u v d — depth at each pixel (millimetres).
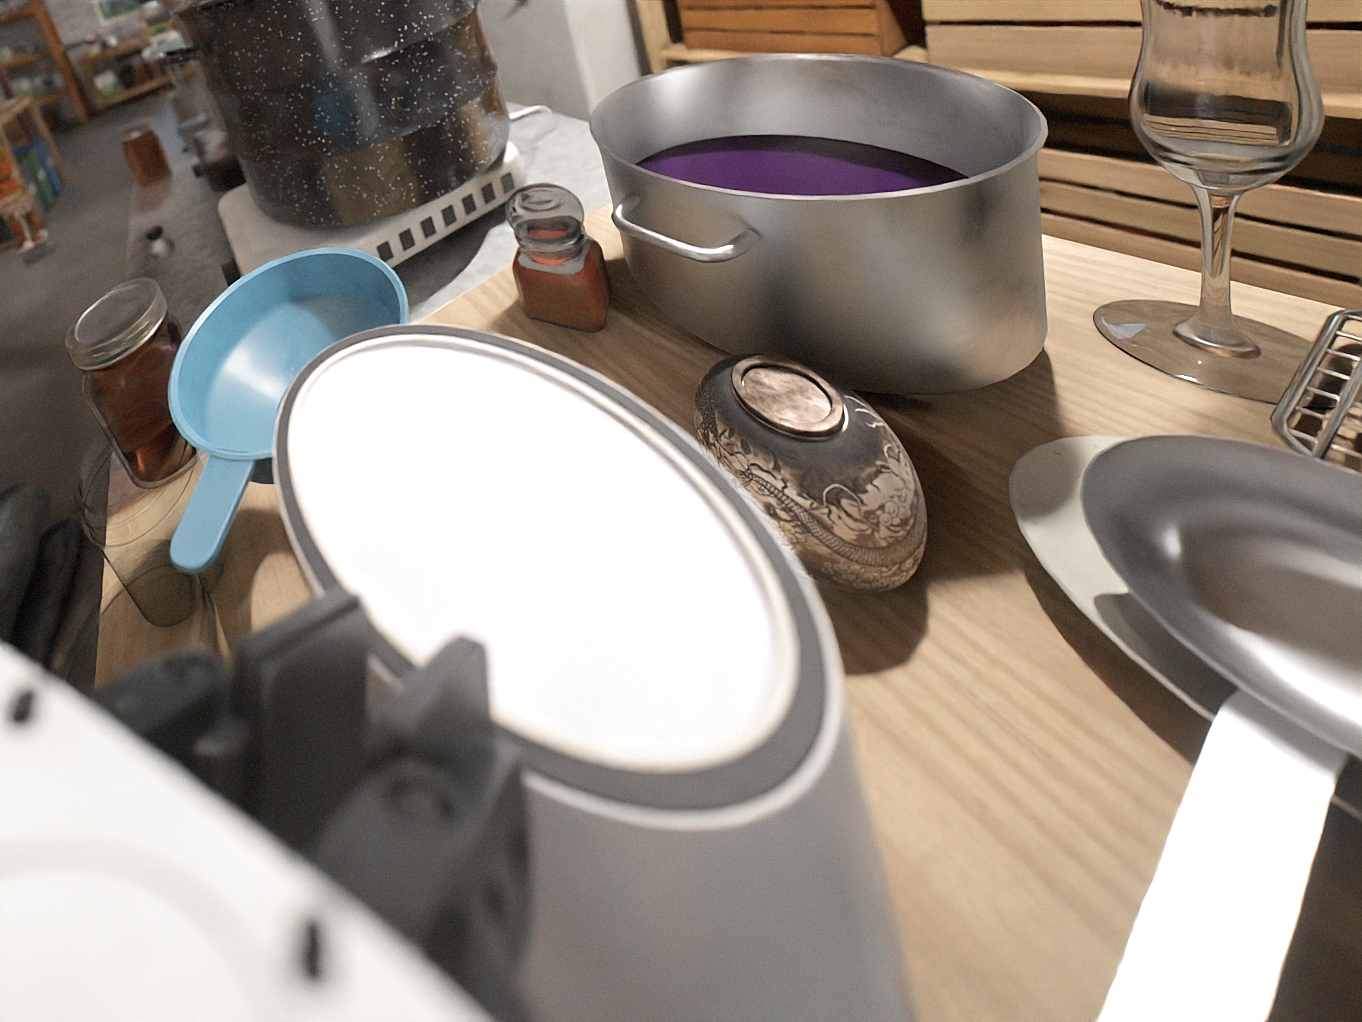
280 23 412
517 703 97
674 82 417
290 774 78
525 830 74
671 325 349
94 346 336
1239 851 124
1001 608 193
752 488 218
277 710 79
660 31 1671
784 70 381
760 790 78
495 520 126
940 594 201
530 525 123
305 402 178
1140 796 153
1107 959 135
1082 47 926
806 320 260
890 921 92
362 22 407
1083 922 139
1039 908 143
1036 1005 132
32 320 2283
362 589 121
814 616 93
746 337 285
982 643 187
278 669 81
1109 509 185
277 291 328
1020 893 145
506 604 111
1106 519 184
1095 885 143
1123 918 138
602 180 530
